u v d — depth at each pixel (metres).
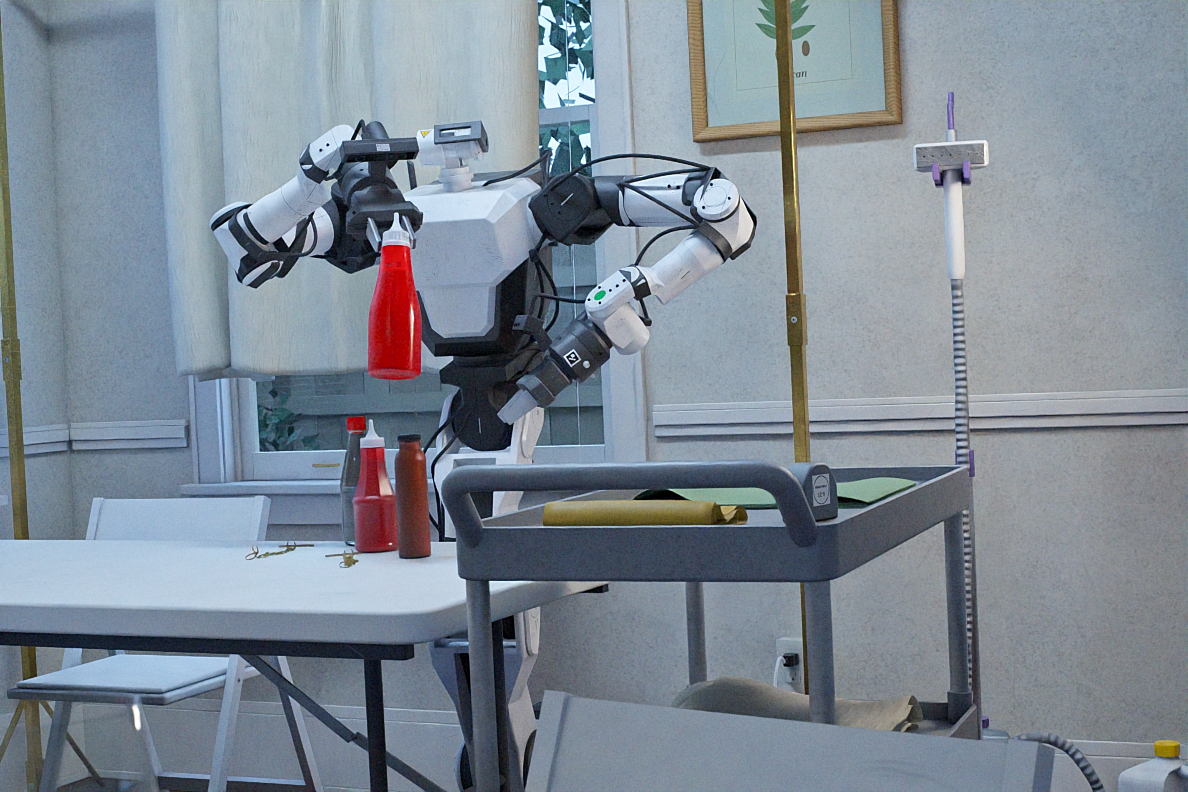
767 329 3.972
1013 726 3.787
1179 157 3.595
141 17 4.632
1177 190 3.600
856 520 1.978
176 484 4.655
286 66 4.010
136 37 4.642
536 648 3.327
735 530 1.919
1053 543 3.735
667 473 1.866
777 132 3.907
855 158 3.871
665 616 4.105
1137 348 3.647
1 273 4.383
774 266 3.958
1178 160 3.596
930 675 3.856
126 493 4.723
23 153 4.669
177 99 4.051
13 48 4.646
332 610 2.409
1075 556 3.718
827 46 3.872
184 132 4.050
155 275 4.651
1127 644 3.682
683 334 4.054
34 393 4.682
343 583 2.677
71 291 4.768
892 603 3.884
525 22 3.789
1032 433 3.743
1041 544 3.746
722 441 4.028
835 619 3.938
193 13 4.065
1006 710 3.792
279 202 3.106
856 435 3.899
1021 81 3.718
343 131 3.062
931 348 3.822
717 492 2.497
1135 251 3.639
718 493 2.492
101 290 4.726
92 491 4.770
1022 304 3.739
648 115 4.064
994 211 3.754
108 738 4.771
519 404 3.087
